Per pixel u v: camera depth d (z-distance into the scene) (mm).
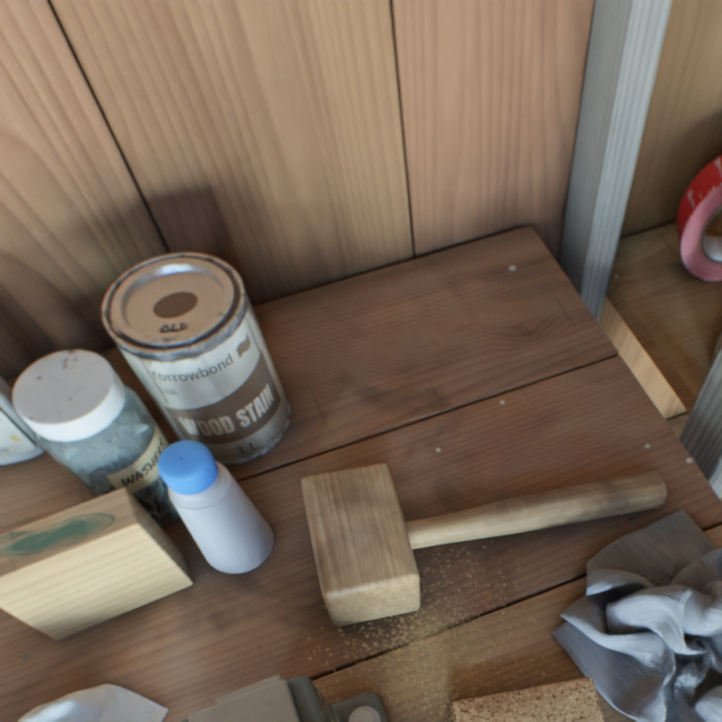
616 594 485
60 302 549
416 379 577
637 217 706
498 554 506
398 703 460
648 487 497
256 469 541
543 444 547
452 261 635
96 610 472
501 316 605
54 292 541
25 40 403
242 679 469
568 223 664
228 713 336
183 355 434
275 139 505
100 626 487
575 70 546
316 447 549
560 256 705
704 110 625
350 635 481
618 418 557
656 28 486
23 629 487
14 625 488
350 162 541
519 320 603
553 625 482
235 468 542
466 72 516
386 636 480
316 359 588
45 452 551
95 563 429
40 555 408
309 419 561
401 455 545
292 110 492
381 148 541
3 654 479
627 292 685
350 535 446
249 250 573
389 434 554
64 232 505
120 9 408
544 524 490
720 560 455
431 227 622
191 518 439
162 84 448
